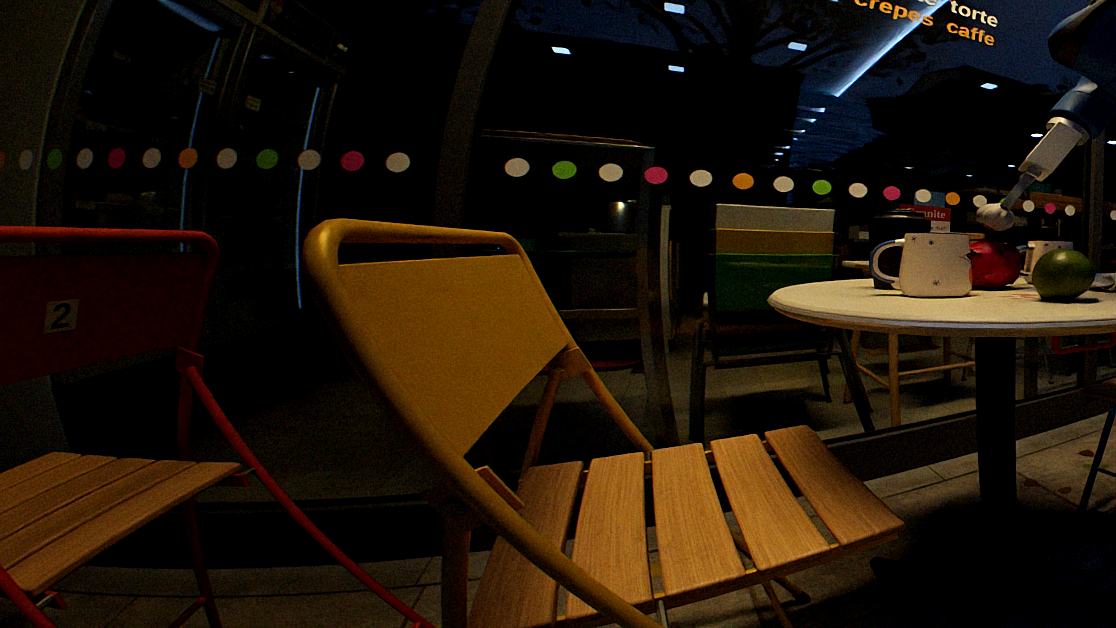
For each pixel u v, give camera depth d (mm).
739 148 7218
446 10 1559
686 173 7043
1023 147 8078
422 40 1439
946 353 1960
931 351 2752
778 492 401
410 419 113
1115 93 598
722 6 2610
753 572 280
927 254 492
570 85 3522
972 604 645
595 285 1914
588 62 3093
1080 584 718
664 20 2652
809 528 345
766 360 1170
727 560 277
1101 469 973
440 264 196
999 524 642
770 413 1497
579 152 773
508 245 342
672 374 1811
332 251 93
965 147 8011
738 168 8152
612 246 1973
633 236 2049
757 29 3048
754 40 3237
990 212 609
